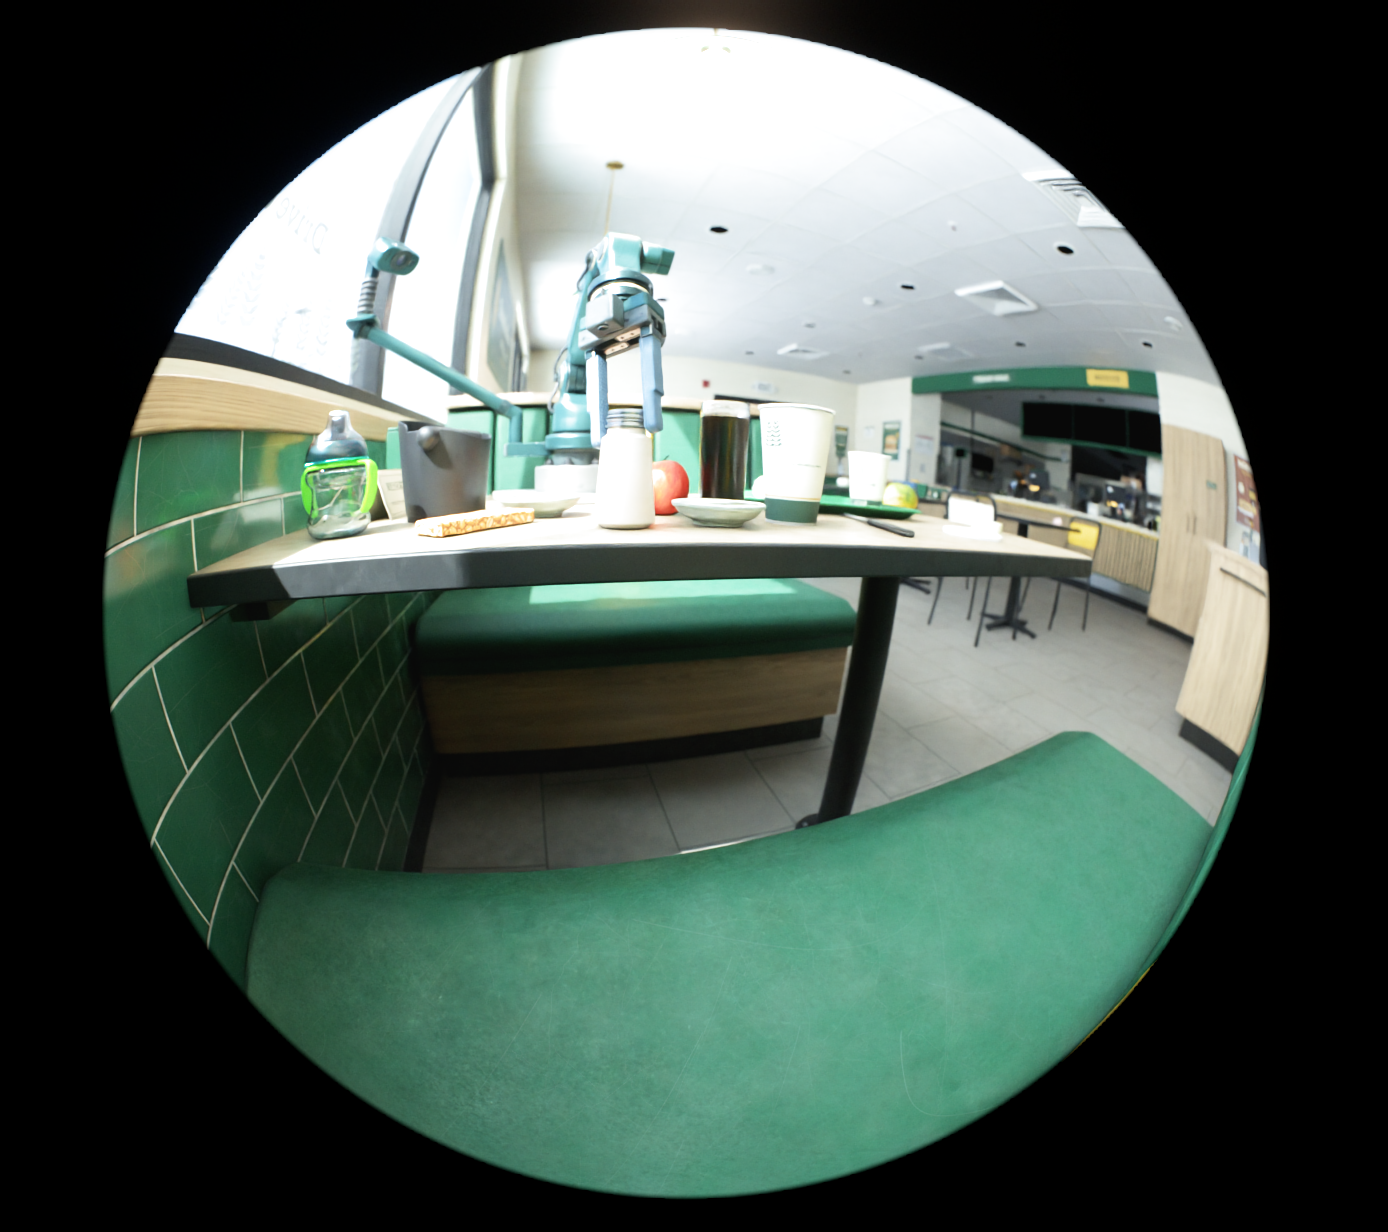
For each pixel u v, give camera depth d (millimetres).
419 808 911
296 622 468
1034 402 5972
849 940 310
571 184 2012
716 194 2200
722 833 1056
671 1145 137
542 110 1154
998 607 3226
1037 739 1391
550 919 324
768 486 523
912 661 2134
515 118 1166
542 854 946
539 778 1219
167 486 184
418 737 1000
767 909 348
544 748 1189
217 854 209
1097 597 3956
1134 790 416
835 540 420
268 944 193
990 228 1802
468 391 688
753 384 7582
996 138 799
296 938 219
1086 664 2080
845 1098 166
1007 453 8494
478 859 898
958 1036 194
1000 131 703
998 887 336
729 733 1373
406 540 355
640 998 261
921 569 432
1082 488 8923
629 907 346
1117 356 2770
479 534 382
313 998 170
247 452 321
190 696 229
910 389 6747
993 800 463
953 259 2458
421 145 582
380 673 789
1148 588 3247
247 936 195
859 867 390
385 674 817
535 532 394
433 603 1179
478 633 1028
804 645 1271
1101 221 909
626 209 2421
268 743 365
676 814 1119
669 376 7172
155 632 180
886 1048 203
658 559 356
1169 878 236
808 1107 164
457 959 266
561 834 1017
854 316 4354
